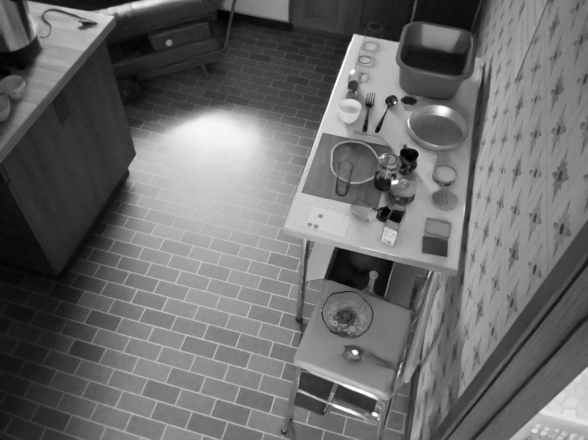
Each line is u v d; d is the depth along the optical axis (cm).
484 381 121.6
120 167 287.1
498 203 157.1
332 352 177.8
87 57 227.9
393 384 172.8
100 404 227.4
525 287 112.9
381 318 186.0
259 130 331.6
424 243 189.6
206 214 290.5
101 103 254.7
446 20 349.3
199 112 339.3
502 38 222.7
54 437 218.3
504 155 164.7
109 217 287.0
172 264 270.6
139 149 317.9
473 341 147.7
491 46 250.0
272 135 329.4
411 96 238.7
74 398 228.5
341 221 194.9
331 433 224.0
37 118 211.7
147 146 319.6
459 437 146.6
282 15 377.6
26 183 214.4
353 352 177.2
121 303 256.5
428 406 192.5
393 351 178.8
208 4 334.3
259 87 356.2
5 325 247.2
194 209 292.3
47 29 233.2
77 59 221.5
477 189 196.9
